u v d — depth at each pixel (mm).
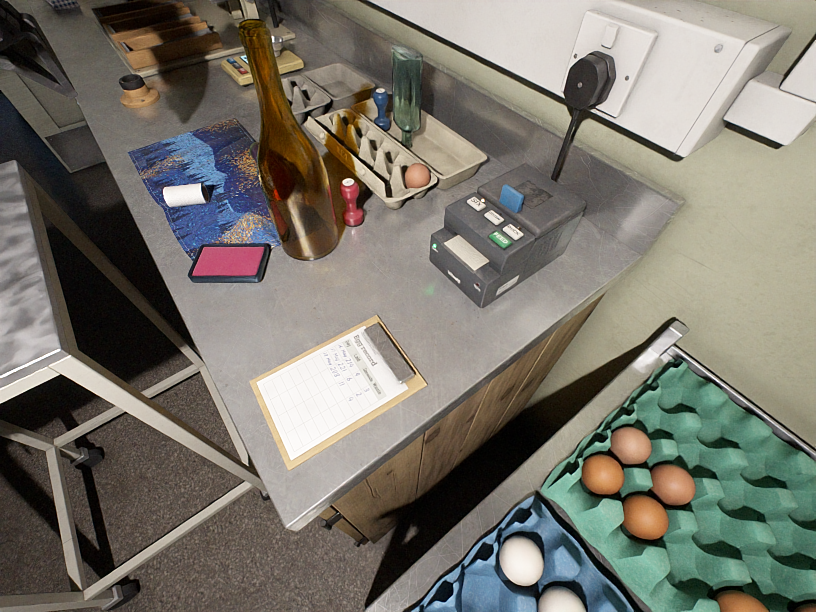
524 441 1266
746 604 365
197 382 1414
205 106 834
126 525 1142
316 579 1068
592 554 437
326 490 384
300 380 449
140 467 1239
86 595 885
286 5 1084
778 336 497
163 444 1282
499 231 467
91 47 1014
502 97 663
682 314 591
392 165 674
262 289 536
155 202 644
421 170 607
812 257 429
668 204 507
